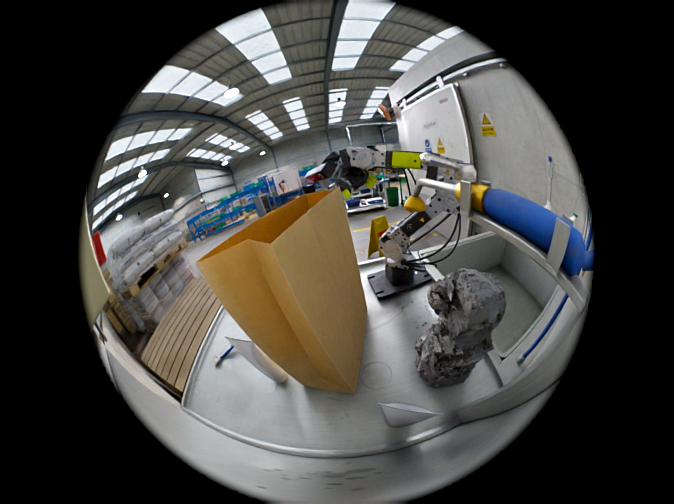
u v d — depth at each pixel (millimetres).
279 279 121
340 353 200
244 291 148
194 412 161
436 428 130
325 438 170
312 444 157
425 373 208
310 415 224
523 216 64
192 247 7325
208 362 348
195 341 603
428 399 199
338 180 419
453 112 1059
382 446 133
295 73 3588
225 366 343
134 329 1373
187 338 619
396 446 120
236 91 2326
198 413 165
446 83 852
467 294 168
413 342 337
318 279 161
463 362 172
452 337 183
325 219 202
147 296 871
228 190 13468
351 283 299
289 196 8201
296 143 13324
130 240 665
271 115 7268
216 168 11185
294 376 248
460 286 193
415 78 1268
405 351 323
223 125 5916
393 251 460
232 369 335
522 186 680
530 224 57
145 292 852
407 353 316
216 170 11351
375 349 352
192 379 267
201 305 909
